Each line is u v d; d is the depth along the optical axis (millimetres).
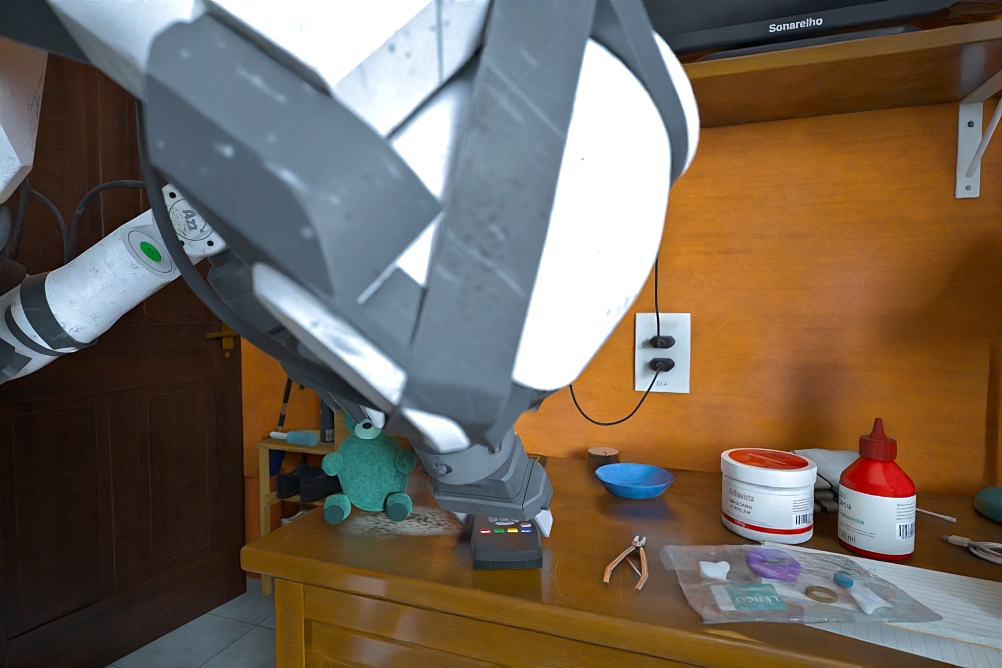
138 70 140
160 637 1841
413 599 482
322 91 115
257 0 113
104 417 1684
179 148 118
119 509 1719
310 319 125
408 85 133
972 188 695
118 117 1691
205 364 1962
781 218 774
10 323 513
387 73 124
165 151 120
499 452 455
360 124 114
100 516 1680
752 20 679
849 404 756
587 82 147
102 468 1682
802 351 772
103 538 1689
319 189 109
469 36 142
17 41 168
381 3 115
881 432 535
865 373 748
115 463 1705
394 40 119
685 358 818
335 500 604
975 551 531
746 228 790
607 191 150
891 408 739
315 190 109
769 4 672
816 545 552
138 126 243
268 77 115
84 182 1618
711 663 399
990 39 537
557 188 129
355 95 119
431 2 121
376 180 113
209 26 120
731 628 410
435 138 141
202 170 117
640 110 153
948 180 707
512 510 505
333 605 534
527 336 145
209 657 1751
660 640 411
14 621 1497
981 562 515
